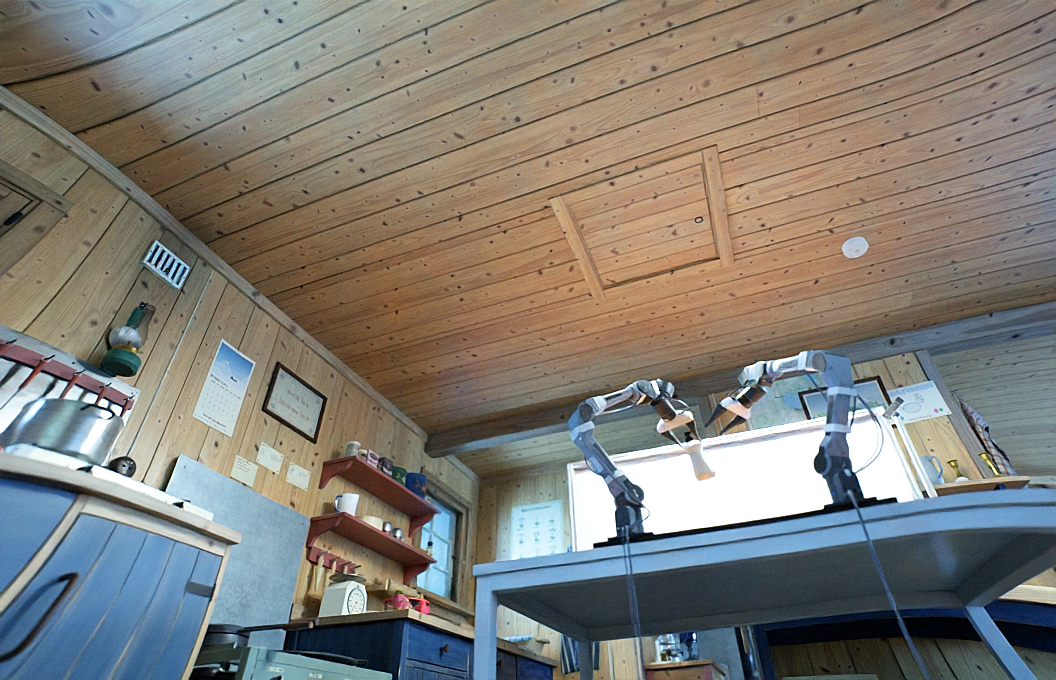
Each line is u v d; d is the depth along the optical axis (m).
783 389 3.214
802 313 2.986
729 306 2.924
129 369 1.921
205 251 2.471
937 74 1.934
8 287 1.760
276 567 2.402
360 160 2.163
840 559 1.578
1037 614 1.988
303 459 2.777
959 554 1.568
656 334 3.108
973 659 2.278
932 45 1.855
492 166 2.200
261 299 2.739
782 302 2.909
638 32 1.802
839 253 2.635
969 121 2.084
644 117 2.048
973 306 2.972
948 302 2.940
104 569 1.319
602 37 1.813
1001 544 1.477
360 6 1.713
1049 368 3.483
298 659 1.666
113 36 1.779
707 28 1.793
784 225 2.485
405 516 3.489
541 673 3.374
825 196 2.357
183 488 2.077
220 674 1.625
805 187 2.317
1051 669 2.235
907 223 2.484
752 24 1.783
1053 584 2.342
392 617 2.236
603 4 1.729
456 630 2.525
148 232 2.232
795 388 3.191
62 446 1.439
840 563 1.614
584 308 2.906
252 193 2.270
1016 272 2.765
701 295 2.849
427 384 3.451
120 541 1.359
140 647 1.358
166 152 2.099
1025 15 1.829
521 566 1.549
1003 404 3.853
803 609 2.048
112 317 2.005
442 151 2.140
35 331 1.783
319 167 2.182
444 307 2.871
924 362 3.000
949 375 3.531
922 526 1.265
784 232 2.518
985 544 1.484
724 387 3.344
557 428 3.664
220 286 2.535
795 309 2.957
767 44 1.836
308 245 2.507
